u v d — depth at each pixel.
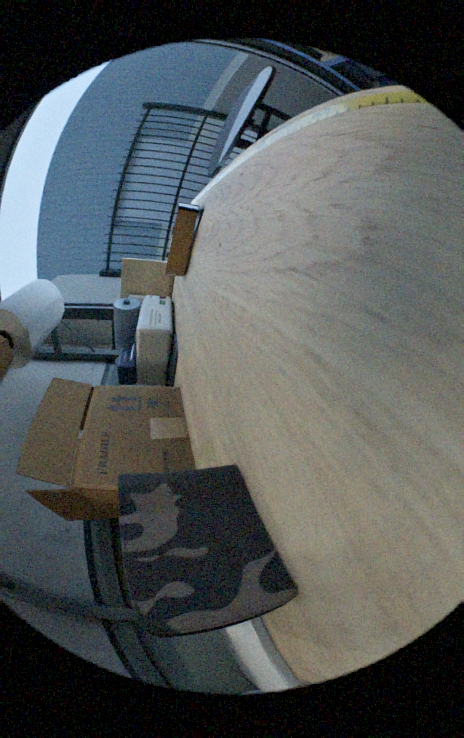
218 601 0.053
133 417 0.339
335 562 0.051
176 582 0.060
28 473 0.155
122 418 0.328
